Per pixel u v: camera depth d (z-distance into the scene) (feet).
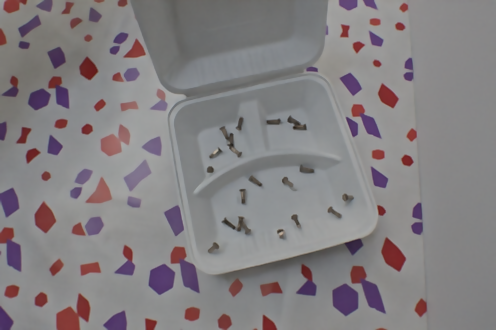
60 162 1.394
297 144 1.415
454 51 1.202
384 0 1.663
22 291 1.234
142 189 1.357
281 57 1.319
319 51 1.294
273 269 1.259
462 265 1.038
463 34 1.153
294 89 1.394
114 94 1.495
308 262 1.267
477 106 1.043
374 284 1.242
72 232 1.303
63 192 1.353
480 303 0.936
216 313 1.211
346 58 1.554
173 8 1.142
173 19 1.170
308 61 1.317
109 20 1.624
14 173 1.379
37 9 1.647
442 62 1.279
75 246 1.286
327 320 1.204
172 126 1.303
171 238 1.295
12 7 1.653
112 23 1.618
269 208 1.328
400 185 1.362
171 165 1.389
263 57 1.317
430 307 1.192
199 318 1.206
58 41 1.586
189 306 1.219
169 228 1.308
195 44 1.254
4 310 1.212
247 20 1.233
